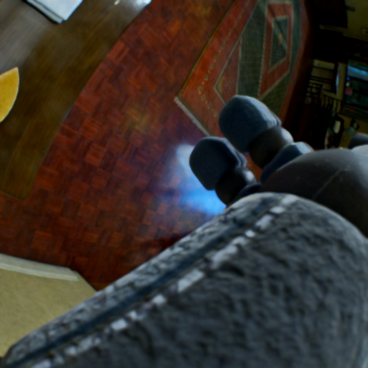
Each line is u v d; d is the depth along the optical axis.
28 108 0.334
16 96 0.308
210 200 2.604
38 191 1.118
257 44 2.430
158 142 1.727
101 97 1.249
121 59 1.251
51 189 1.179
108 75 1.229
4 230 0.995
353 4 3.579
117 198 1.584
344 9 3.580
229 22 1.896
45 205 1.172
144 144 1.627
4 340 0.487
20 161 0.352
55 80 0.355
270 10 2.472
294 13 3.225
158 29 1.360
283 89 3.506
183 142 1.948
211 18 1.701
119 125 1.415
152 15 1.276
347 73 4.699
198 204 2.431
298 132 4.316
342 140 4.123
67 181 1.248
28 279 0.980
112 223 1.611
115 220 1.625
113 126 1.383
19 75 0.298
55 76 0.352
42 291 0.960
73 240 1.384
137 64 1.352
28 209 1.092
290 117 4.223
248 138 0.070
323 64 4.921
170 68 1.573
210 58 1.862
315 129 4.156
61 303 0.963
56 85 0.360
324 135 4.037
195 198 2.351
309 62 4.670
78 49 0.364
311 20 4.293
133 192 1.684
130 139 1.518
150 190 1.817
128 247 1.809
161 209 1.990
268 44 2.662
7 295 0.736
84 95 1.161
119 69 1.269
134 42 1.269
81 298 1.132
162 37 1.412
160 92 1.582
